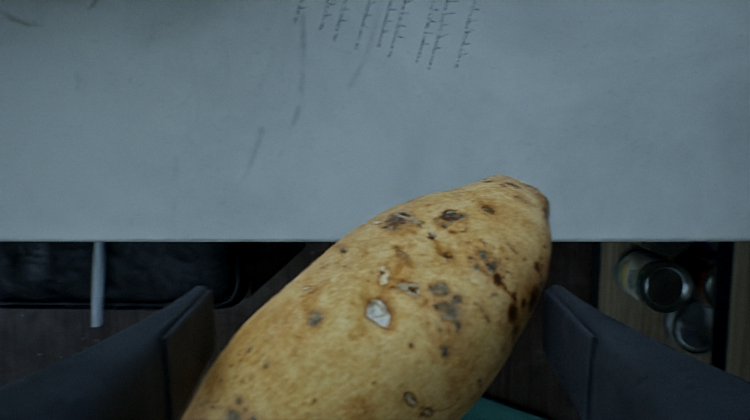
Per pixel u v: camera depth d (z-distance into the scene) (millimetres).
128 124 339
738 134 333
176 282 646
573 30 329
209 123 338
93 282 632
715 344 665
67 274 648
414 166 338
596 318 127
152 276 646
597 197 338
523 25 329
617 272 1012
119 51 334
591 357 120
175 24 332
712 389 94
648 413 96
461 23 329
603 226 340
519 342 1118
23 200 344
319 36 332
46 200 344
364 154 338
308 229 343
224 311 1122
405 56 332
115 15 332
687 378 98
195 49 334
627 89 331
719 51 328
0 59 336
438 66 332
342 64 333
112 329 1130
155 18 332
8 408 89
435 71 332
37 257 648
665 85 331
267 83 335
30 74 337
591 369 121
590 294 1106
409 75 333
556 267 1101
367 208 341
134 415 106
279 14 331
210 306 152
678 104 332
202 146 339
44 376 100
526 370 1123
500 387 1127
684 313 1000
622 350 111
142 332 121
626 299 1034
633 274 952
